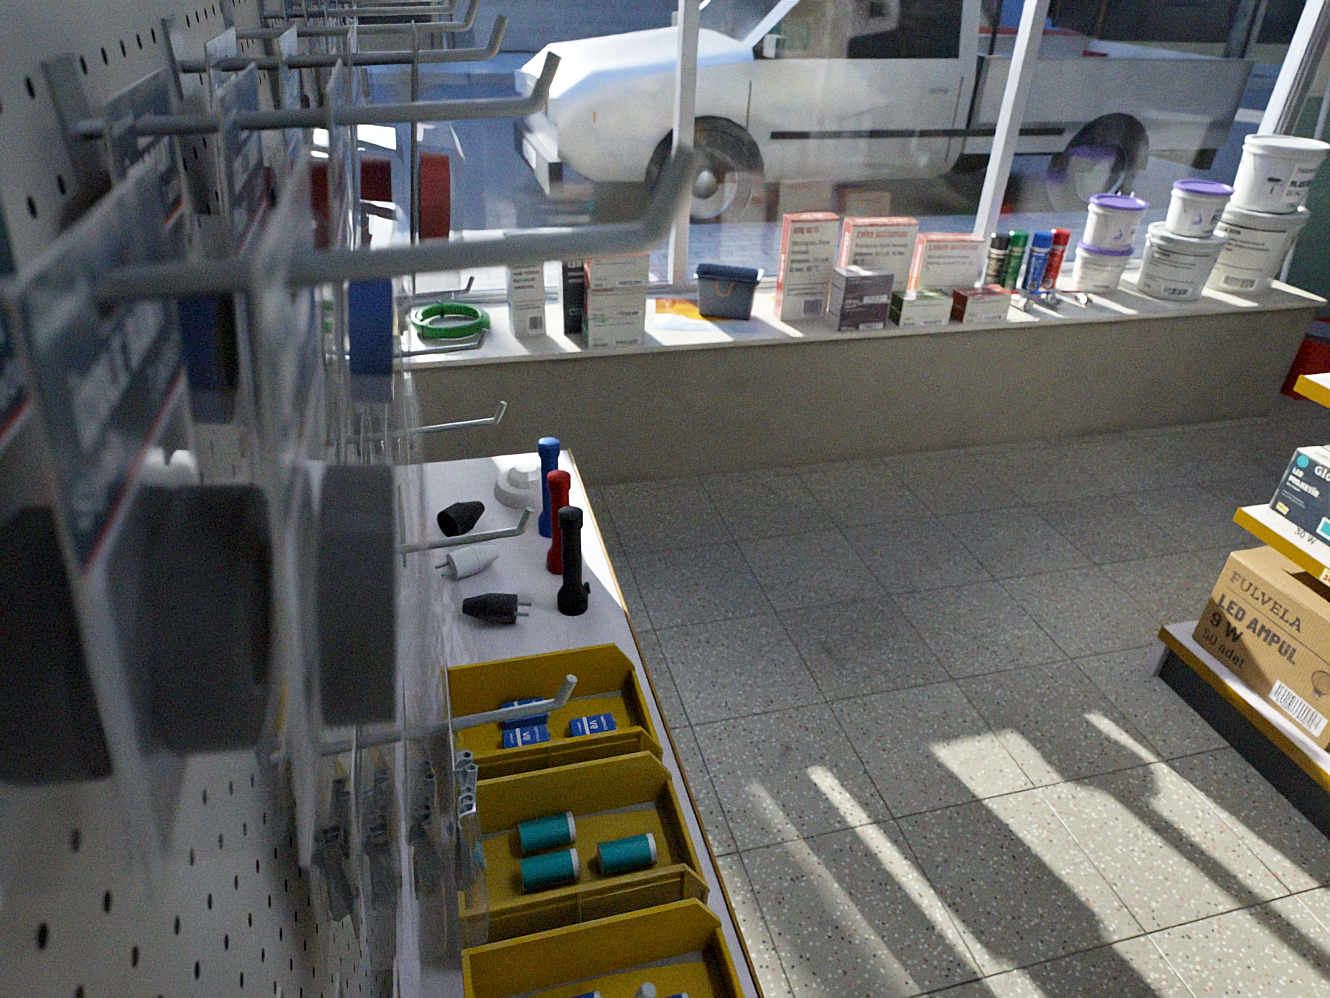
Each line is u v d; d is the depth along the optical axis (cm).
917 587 242.3
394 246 15.4
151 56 35.4
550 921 69.0
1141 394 320.9
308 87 91.4
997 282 306.4
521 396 257.3
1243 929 159.2
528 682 90.9
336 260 15.0
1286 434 331.8
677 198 15.9
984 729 198.4
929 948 153.9
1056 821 177.8
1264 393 337.3
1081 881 166.3
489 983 65.4
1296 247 358.4
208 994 29.8
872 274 265.2
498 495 127.5
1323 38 311.8
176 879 28.0
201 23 45.0
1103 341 303.1
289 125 27.6
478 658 99.7
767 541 258.5
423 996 67.6
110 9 30.9
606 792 80.3
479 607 103.0
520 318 256.0
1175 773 189.6
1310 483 180.0
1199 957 154.4
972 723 199.8
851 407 290.2
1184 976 151.4
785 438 290.0
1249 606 190.5
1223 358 322.0
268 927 38.5
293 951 42.6
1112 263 307.5
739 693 205.1
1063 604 238.3
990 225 316.9
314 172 41.9
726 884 163.0
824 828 174.3
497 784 76.0
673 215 16.1
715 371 269.7
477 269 15.8
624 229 16.1
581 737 80.5
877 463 300.9
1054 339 297.1
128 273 14.3
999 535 265.8
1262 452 318.6
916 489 287.1
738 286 271.0
